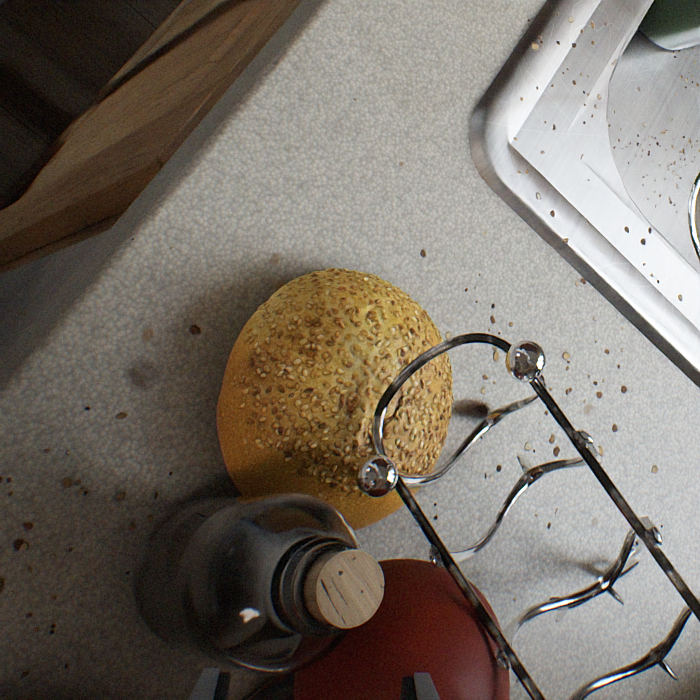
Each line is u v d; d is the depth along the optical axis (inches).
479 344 15.10
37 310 20.13
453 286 15.01
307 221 13.85
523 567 14.90
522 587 14.83
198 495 12.44
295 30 14.46
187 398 12.55
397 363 12.73
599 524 15.81
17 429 11.43
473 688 10.84
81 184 26.64
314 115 14.17
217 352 12.86
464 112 15.63
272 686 12.46
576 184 16.55
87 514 11.69
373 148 14.62
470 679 10.84
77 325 11.97
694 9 26.41
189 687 12.02
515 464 15.11
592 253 16.42
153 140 23.27
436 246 14.95
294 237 13.70
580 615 15.33
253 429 12.07
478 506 14.64
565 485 15.57
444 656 10.79
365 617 9.13
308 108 14.14
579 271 16.38
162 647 11.92
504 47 16.29
